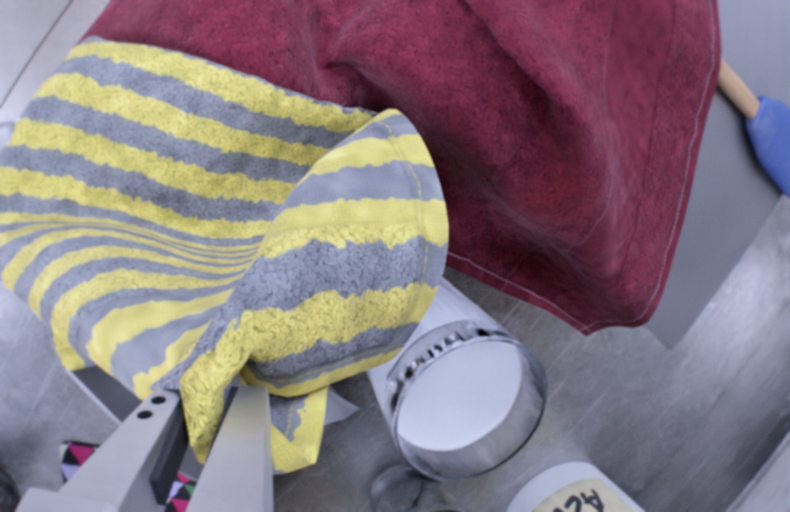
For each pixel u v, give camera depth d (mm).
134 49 262
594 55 322
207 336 129
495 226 419
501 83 316
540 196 336
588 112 308
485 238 426
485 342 305
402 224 173
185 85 264
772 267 543
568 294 442
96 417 389
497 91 316
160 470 108
